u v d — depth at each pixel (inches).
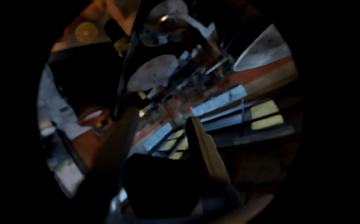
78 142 127.14
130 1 8.17
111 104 49.14
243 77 129.78
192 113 234.54
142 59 38.44
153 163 81.85
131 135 2.77
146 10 12.12
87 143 134.85
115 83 31.64
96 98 39.21
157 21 14.57
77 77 40.13
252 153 63.92
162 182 49.27
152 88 59.47
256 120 89.67
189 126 3.68
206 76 155.23
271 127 67.35
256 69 111.91
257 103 110.61
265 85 112.29
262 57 6.52
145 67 25.98
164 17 14.31
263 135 57.22
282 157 41.39
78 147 124.40
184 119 262.61
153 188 45.19
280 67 87.87
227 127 118.68
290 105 64.26
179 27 18.29
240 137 79.29
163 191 47.41
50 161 34.15
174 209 28.36
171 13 14.26
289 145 42.80
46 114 39.00
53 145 57.78
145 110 69.88
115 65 25.67
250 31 9.09
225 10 9.74
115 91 35.20
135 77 27.73
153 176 48.89
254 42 4.73
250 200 36.70
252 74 118.86
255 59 7.13
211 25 26.44
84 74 41.66
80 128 112.69
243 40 10.91
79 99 33.51
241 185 45.96
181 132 230.30
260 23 7.34
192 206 19.28
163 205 36.06
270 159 47.78
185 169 45.96
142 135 223.69
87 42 9.72
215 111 191.42
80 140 130.51
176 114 274.13
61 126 71.78
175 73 177.47
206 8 23.15
